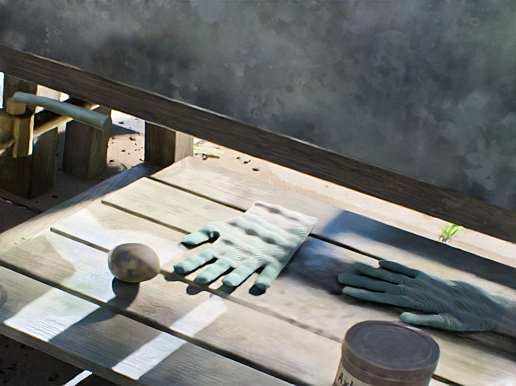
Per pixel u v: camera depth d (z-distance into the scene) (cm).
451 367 129.3
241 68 102.1
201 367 123.7
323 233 152.6
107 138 190.6
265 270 140.6
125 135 208.0
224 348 127.2
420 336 121.6
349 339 119.3
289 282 140.6
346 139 100.4
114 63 108.5
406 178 101.5
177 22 103.0
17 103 108.7
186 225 150.0
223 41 101.7
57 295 132.3
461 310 138.7
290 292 138.7
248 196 159.2
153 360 123.8
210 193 158.6
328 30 96.3
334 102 99.2
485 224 99.8
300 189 198.0
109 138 206.1
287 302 136.8
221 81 103.8
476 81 92.1
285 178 201.0
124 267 132.7
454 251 152.7
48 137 180.1
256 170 202.0
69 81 114.4
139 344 126.0
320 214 157.2
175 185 159.7
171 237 146.8
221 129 108.4
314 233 152.5
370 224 156.4
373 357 117.2
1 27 113.0
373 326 122.1
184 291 136.2
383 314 137.1
